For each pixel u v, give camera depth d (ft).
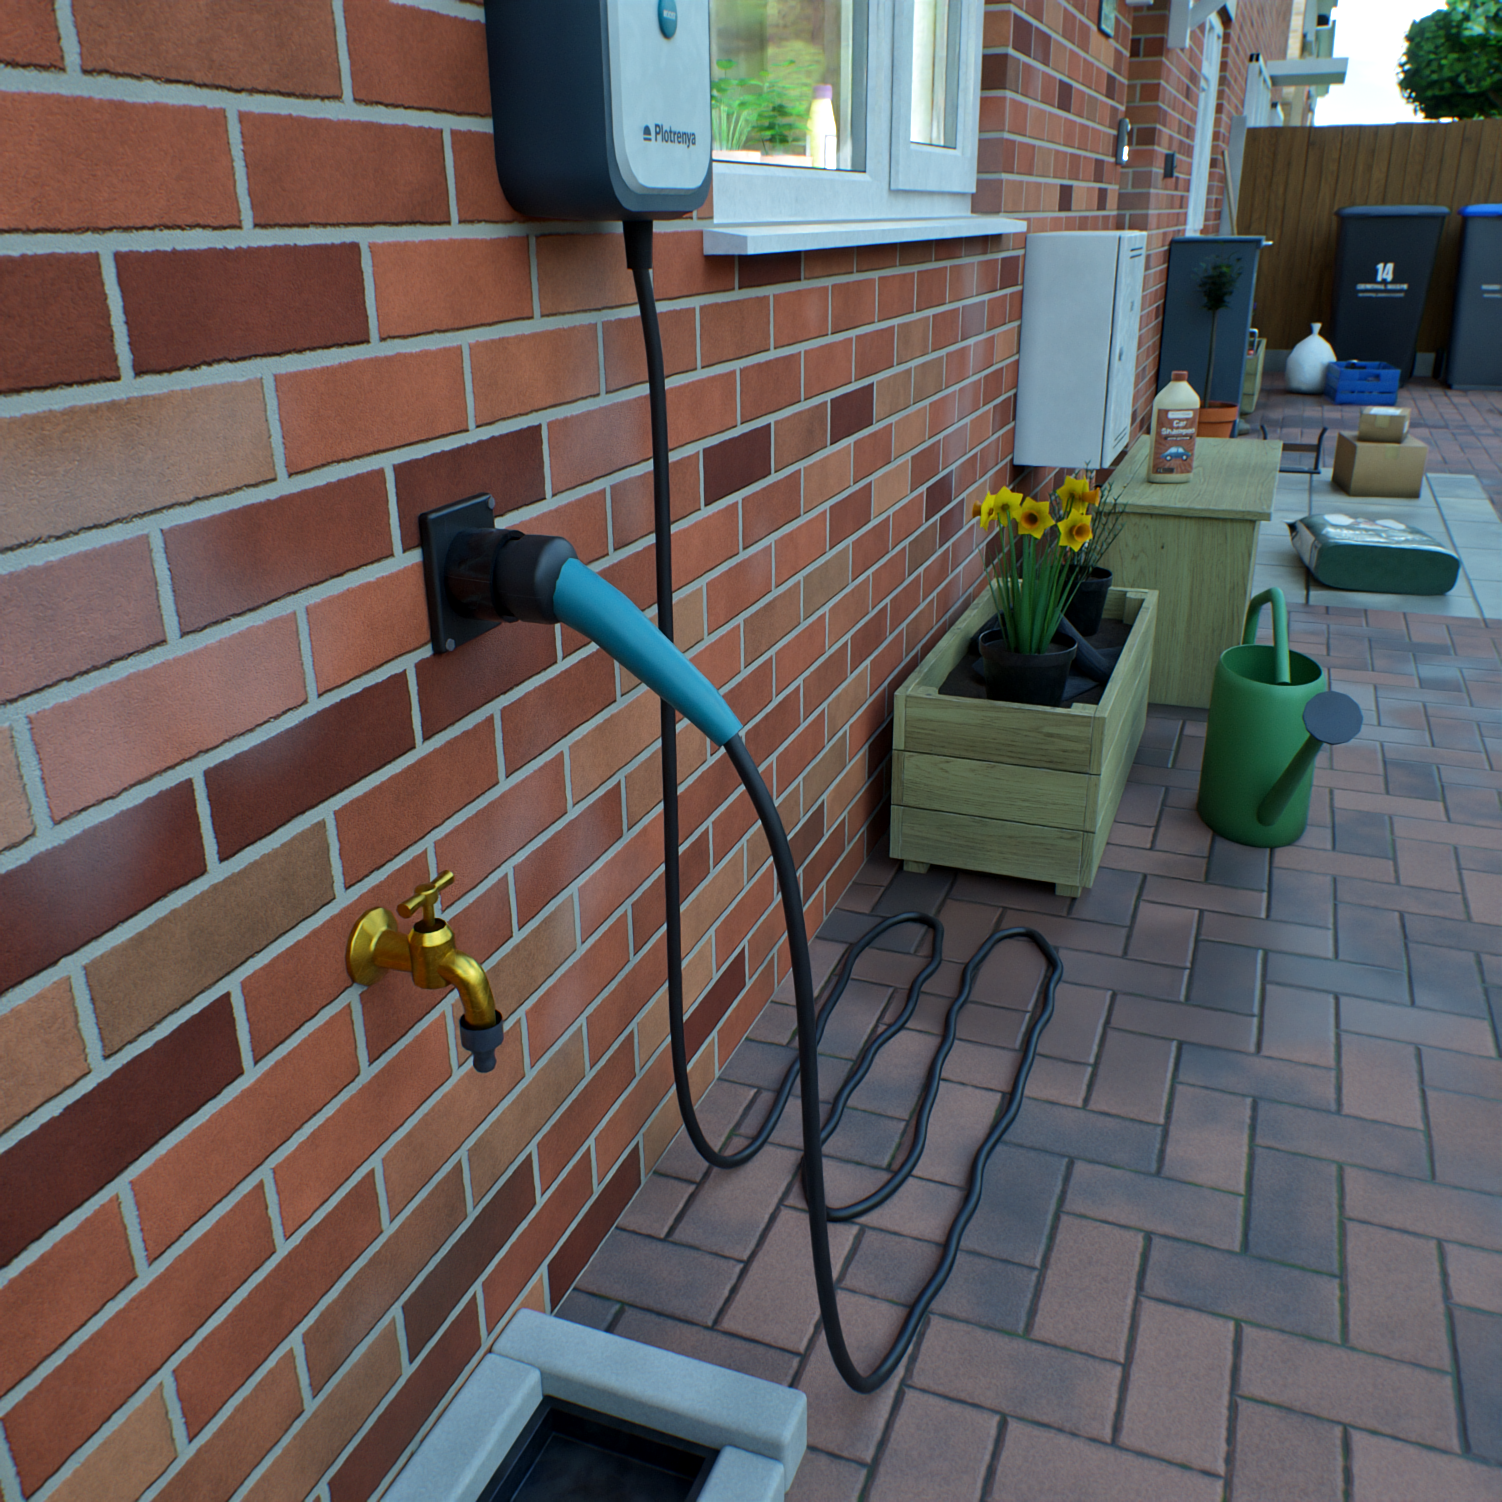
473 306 3.422
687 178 3.727
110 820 2.524
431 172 3.192
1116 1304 4.618
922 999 6.420
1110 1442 4.102
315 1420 3.375
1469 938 6.893
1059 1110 5.616
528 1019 4.169
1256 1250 4.849
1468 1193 5.116
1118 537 9.896
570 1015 4.439
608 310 4.089
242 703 2.816
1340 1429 4.136
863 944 6.830
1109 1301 4.631
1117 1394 4.267
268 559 2.835
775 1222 5.013
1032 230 10.096
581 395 3.998
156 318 2.480
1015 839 7.287
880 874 7.636
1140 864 7.715
